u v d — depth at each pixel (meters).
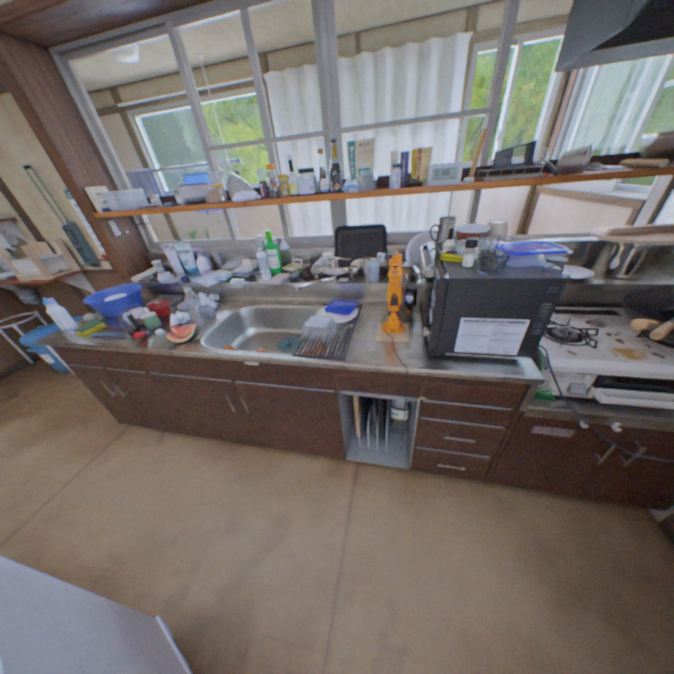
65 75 1.458
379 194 1.230
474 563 1.097
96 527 1.341
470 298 0.822
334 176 1.270
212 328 1.354
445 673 0.866
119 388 1.551
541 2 1.807
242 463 1.581
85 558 1.228
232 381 1.269
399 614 0.989
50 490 1.535
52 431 1.931
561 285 0.743
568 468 1.106
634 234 1.128
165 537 1.276
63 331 1.461
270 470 1.527
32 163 1.767
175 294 1.758
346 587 1.067
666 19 0.666
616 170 1.042
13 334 2.642
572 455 1.057
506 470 1.204
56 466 1.671
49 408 2.151
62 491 1.523
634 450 0.972
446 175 1.157
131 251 1.880
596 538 1.135
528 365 0.911
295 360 1.045
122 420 1.801
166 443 1.753
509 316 0.828
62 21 1.196
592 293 1.196
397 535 1.204
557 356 0.924
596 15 0.704
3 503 1.491
